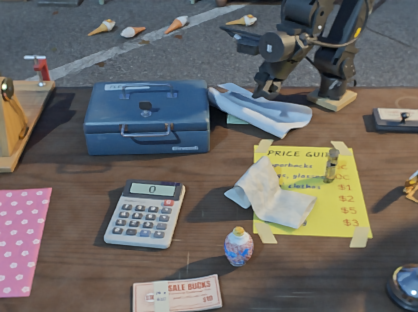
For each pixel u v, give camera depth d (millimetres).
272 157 1134
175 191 1022
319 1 1031
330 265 895
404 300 808
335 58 1201
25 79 2923
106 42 3281
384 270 884
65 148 1171
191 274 884
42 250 931
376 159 1124
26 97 1317
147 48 3205
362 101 1310
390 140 1178
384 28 3390
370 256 909
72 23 3521
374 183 1062
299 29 1047
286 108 1266
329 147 1160
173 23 3391
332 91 1270
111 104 1148
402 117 1182
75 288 864
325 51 1214
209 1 3795
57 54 3160
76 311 828
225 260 907
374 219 981
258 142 1179
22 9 3731
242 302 838
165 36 3337
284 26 1053
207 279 866
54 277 883
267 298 843
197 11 3651
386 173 1087
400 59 3048
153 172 1100
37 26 3492
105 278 880
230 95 1321
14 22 3551
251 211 1003
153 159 1135
